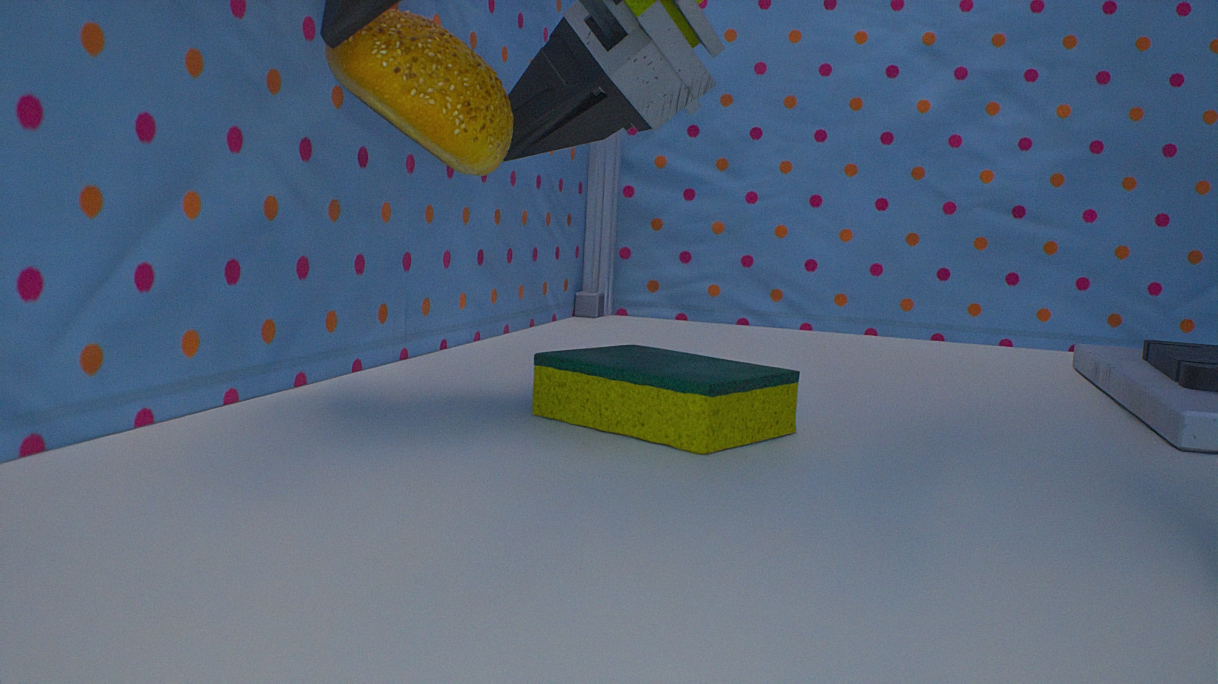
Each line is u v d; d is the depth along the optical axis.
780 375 0.368
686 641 0.187
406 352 0.516
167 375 0.345
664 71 0.397
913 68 0.735
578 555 0.232
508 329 0.651
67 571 0.203
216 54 0.354
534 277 0.690
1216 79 0.685
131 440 0.314
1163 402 0.413
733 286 0.784
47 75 0.284
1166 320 0.708
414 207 0.511
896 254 0.751
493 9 0.584
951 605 0.212
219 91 0.358
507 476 0.298
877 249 0.754
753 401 0.357
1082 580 0.232
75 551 0.214
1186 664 0.187
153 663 0.165
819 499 0.291
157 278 0.336
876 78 0.742
